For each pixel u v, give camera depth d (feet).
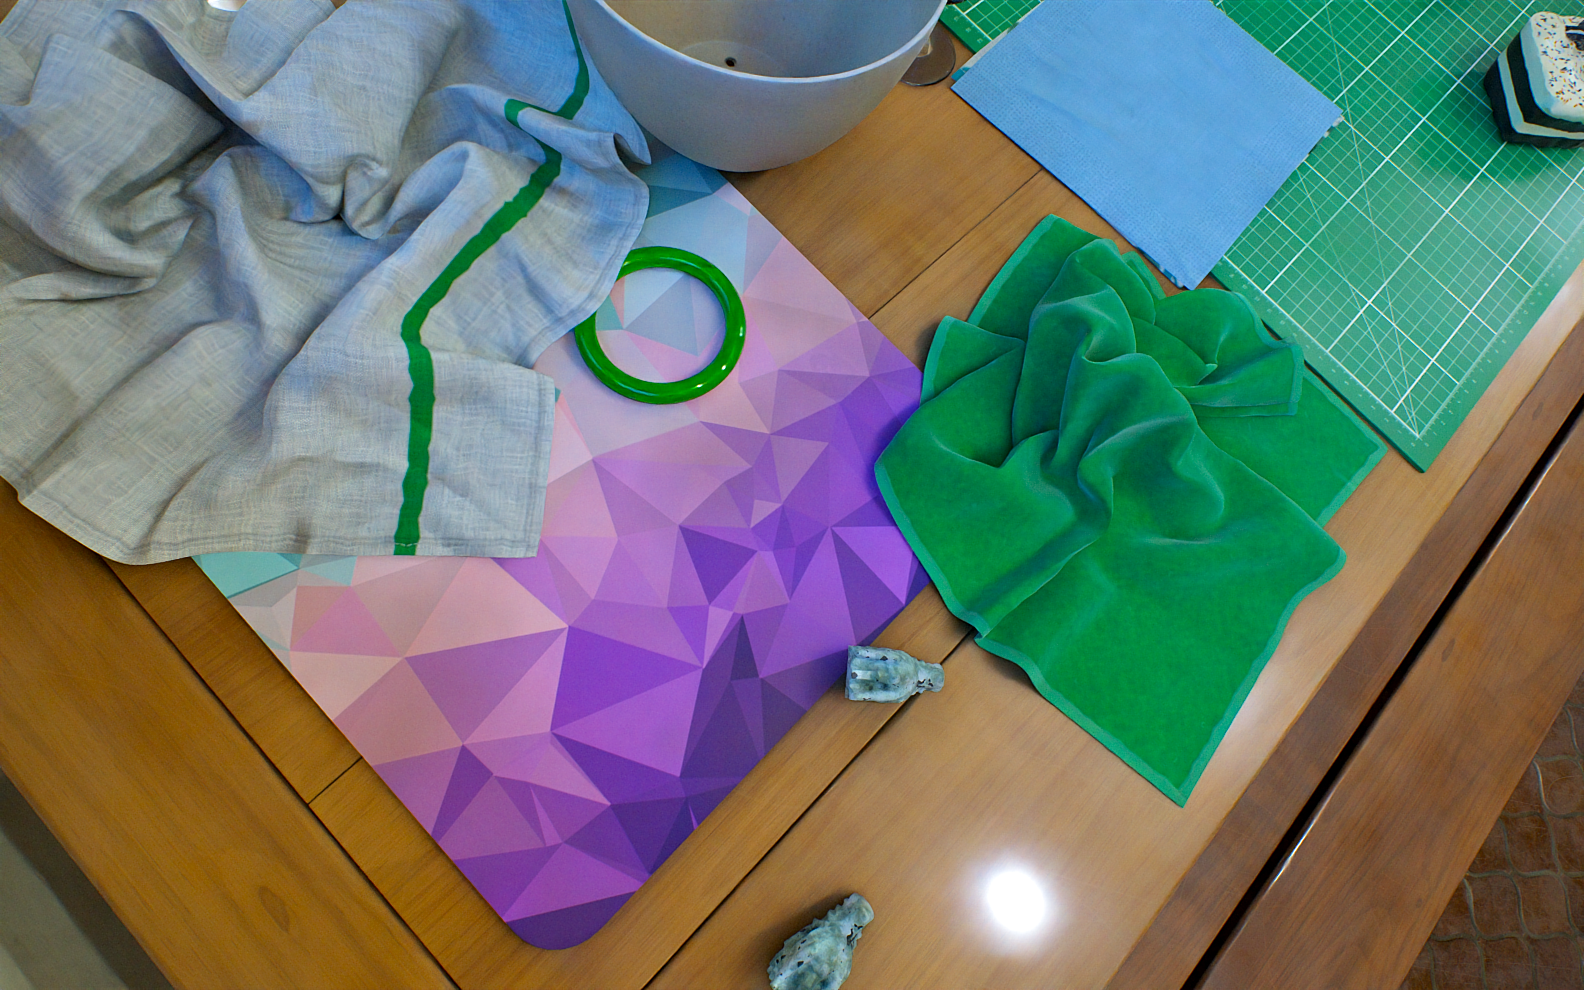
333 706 1.132
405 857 1.105
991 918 1.194
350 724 1.129
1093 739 1.290
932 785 1.234
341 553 1.185
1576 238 1.735
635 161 1.398
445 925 1.090
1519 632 2.570
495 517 1.231
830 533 1.308
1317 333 1.564
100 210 1.178
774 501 1.308
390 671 1.155
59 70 1.091
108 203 1.188
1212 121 1.663
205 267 1.280
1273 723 1.343
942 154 1.560
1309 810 2.332
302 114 1.164
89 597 1.135
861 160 1.529
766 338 1.386
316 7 1.393
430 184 1.277
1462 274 1.659
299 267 1.263
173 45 1.136
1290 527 1.354
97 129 1.116
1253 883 2.274
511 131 1.393
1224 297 1.450
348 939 1.069
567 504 1.258
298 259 1.272
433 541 1.208
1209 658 1.353
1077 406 1.282
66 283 1.187
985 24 1.654
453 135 1.399
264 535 1.171
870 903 1.176
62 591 1.132
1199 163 1.628
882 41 1.384
